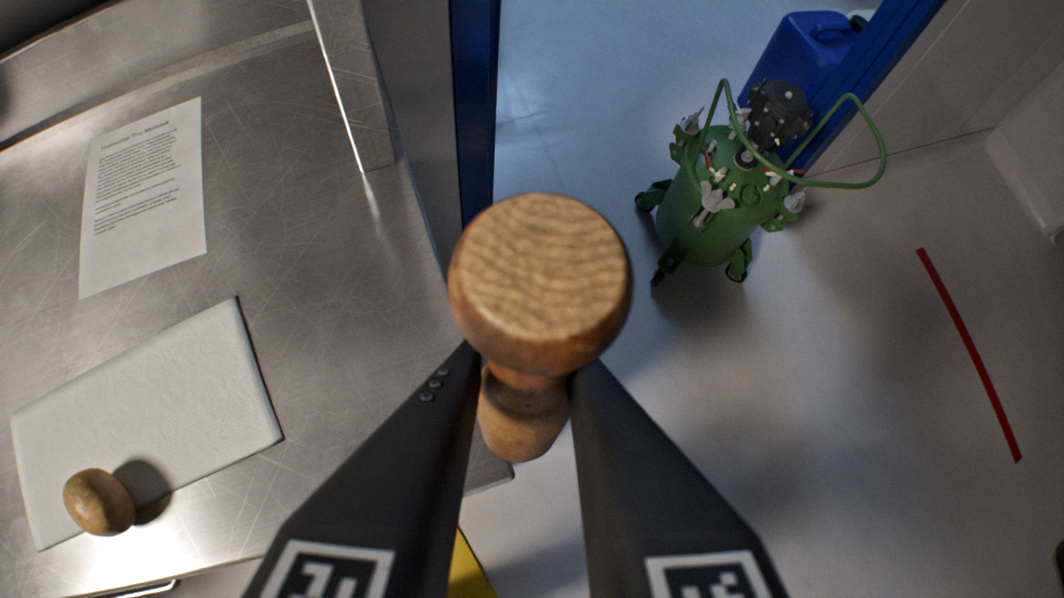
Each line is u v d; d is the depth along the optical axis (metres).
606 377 0.113
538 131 1.554
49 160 0.384
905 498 1.195
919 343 1.383
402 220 0.383
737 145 1.108
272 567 0.053
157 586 0.361
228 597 0.994
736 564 0.056
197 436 0.307
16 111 0.359
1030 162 1.612
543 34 1.733
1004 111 1.568
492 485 0.318
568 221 0.080
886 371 1.339
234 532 0.289
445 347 0.349
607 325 0.076
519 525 1.126
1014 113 1.602
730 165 1.081
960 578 1.105
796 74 1.361
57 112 0.389
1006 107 1.533
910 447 1.253
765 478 1.202
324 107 0.421
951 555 1.132
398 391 0.335
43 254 0.347
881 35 0.940
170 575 0.272
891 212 1.570
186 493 0.294
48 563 0.258
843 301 1.415
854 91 1.091
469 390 0.111
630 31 1.780
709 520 0.064
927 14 0.826
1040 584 1.088
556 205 0.082
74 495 0.239
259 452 0.310
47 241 0.352
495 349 0.077
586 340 0.075
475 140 0.792
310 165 0.397
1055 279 1.556
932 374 1.346
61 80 0.363
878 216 1.556
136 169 0.385
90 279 0.343
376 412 0.328
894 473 1.222
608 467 0.079
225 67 0.435
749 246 1.304
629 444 0.085
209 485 0.298
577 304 0.075
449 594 1.043
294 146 0.403
